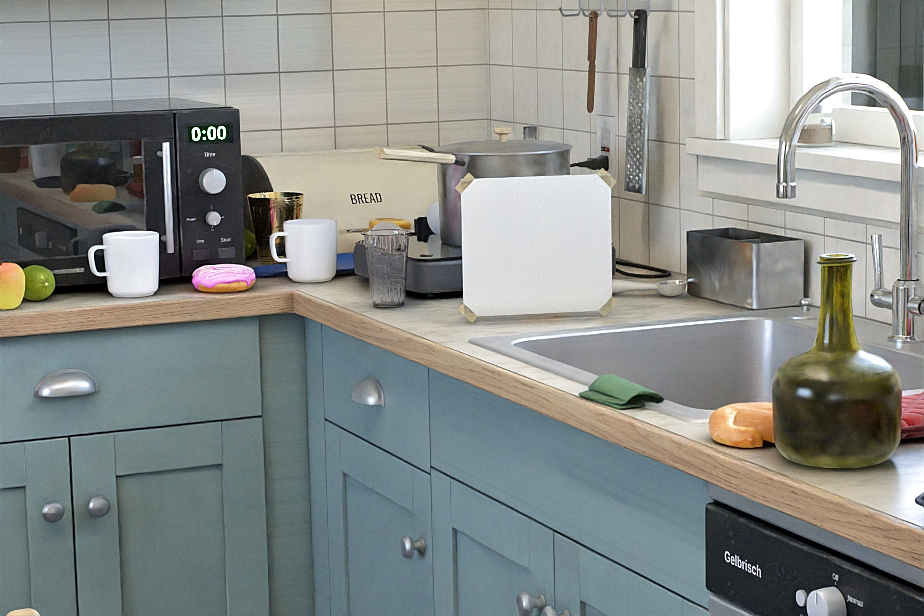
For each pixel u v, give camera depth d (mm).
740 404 2316
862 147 3188
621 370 3015
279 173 3865
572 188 3097
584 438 2586
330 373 3414
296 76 4065
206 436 3458
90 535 3403
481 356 2831
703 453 2259
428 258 3326
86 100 3911
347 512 3416
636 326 3028
